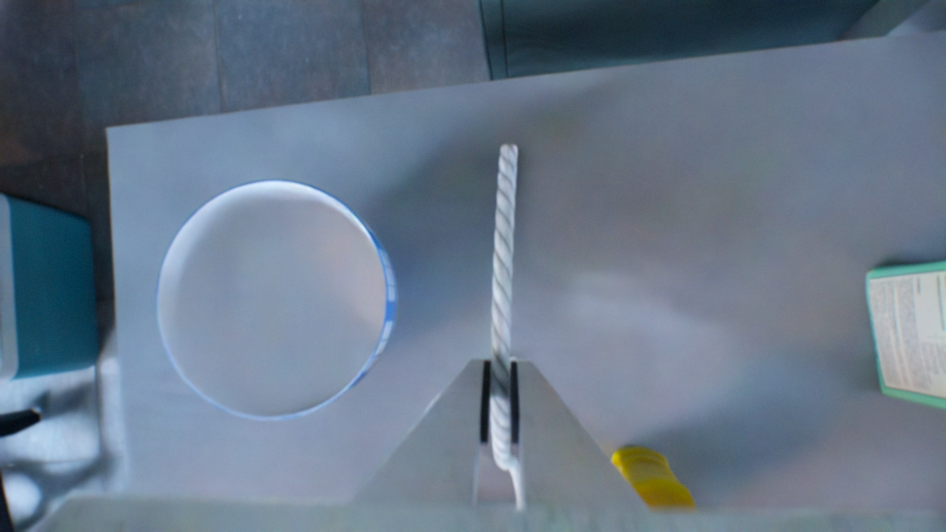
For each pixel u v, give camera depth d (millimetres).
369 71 1434
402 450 131
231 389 416
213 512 83
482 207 478
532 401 155
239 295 464
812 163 463
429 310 476
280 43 1452
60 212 1369
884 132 460
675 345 461
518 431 153
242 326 463
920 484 443
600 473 123
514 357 465
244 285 466
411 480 120
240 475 478
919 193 456
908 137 459
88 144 1471
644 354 463
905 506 442
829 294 456
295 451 477
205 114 1454
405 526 81
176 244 398
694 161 469
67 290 1353
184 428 484
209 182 495
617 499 114
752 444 453
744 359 457
